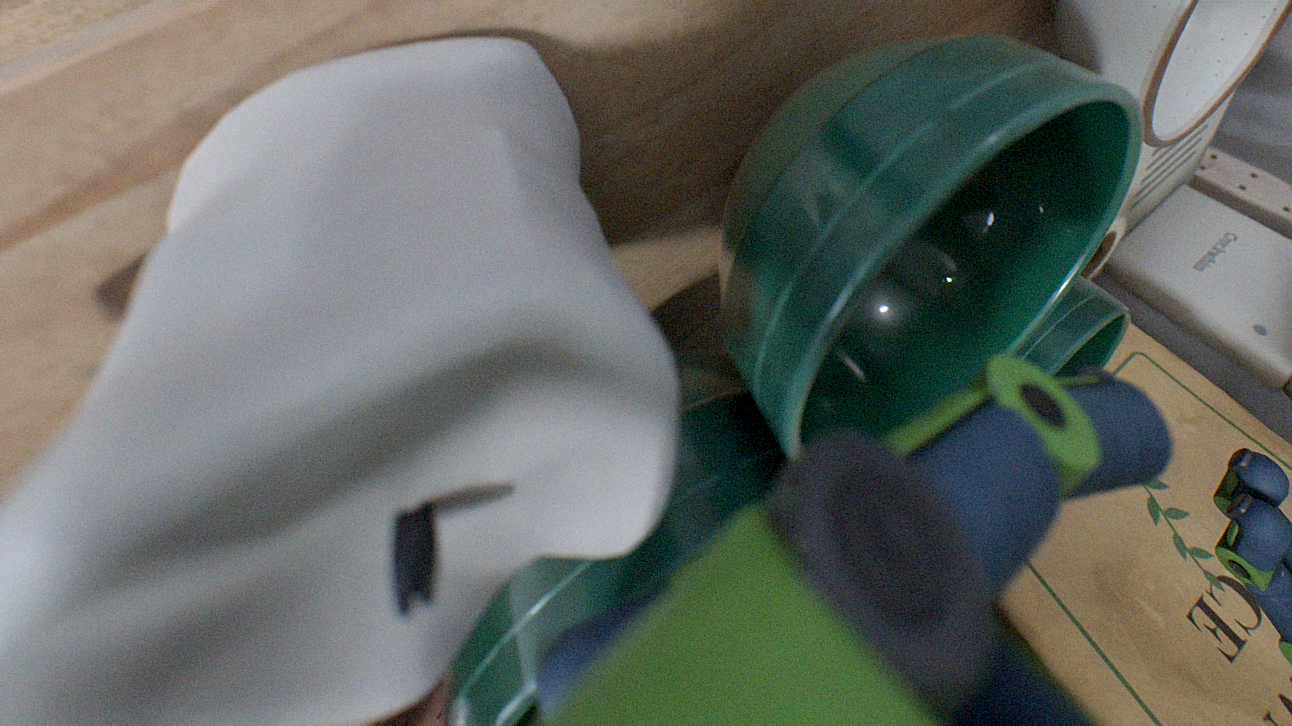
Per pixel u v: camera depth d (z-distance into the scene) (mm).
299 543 51
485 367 54
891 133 95
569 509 73
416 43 101
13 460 96
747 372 109
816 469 51
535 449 65
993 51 108
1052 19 225
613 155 137
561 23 114
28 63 79
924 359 161
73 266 88
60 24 228
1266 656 218
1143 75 163
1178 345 423
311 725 61
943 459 59
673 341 186
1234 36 217
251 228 61
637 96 132
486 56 100
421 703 158
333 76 86
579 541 75
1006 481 60
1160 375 306
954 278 173
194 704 51
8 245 82
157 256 61
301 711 60
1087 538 260
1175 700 216
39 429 96
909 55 112
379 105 83
